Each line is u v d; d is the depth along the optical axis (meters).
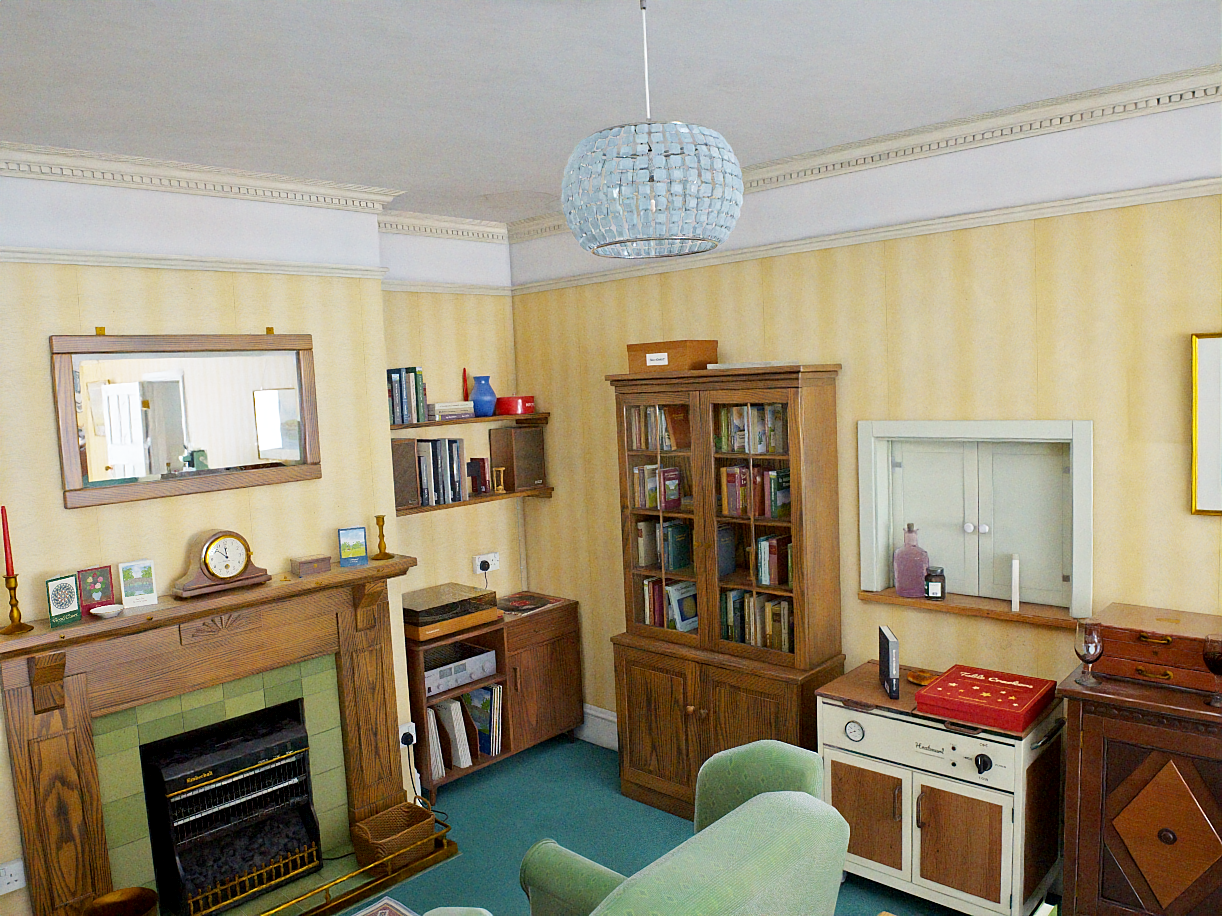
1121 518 2.742
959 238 3.015
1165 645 2.346
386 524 3.695
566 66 2.266
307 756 3.443
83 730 2.798
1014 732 2.572
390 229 4.070
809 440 3.232
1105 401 2.744
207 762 3.060
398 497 3.895
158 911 3.015
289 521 3.380
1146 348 2.649
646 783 3.772
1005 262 2.916
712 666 3.467
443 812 3.789
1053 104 2.700
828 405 3.327
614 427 4.212
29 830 2.681
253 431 3.254
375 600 3.539
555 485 4.531
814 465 3.262
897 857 2.863
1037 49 2.249
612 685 4.381
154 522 3.015
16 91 2.169
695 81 2.430
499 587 4.614
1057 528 2.975
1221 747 2.177
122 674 2.897
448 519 4.369
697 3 1.909
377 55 2.117
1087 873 2.431
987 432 2.996
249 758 3.163
